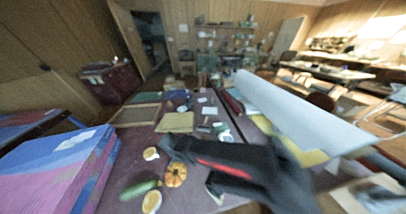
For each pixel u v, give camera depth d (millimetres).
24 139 642
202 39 3635
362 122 1807
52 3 1474
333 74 1879
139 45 3139
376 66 2521
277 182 104
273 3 3394
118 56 2765
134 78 2731
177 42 3529
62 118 839
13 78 1079
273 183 104
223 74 1720
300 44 4612
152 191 367
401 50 2487
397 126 1732
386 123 1793
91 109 1816
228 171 173
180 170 434
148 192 397
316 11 3846
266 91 630
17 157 350
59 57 1488
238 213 835
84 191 328
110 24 2608
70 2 1725
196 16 3184
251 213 836
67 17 1653
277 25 3872
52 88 1361
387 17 2605
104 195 387
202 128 641
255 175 134
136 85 2789
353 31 3158
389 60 2650
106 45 2393
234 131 669
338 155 337
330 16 3613
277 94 566
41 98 1249
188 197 386
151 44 5037
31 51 1227
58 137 423
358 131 319
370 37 2882
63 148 381
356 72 1928
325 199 327
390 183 339
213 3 3072
